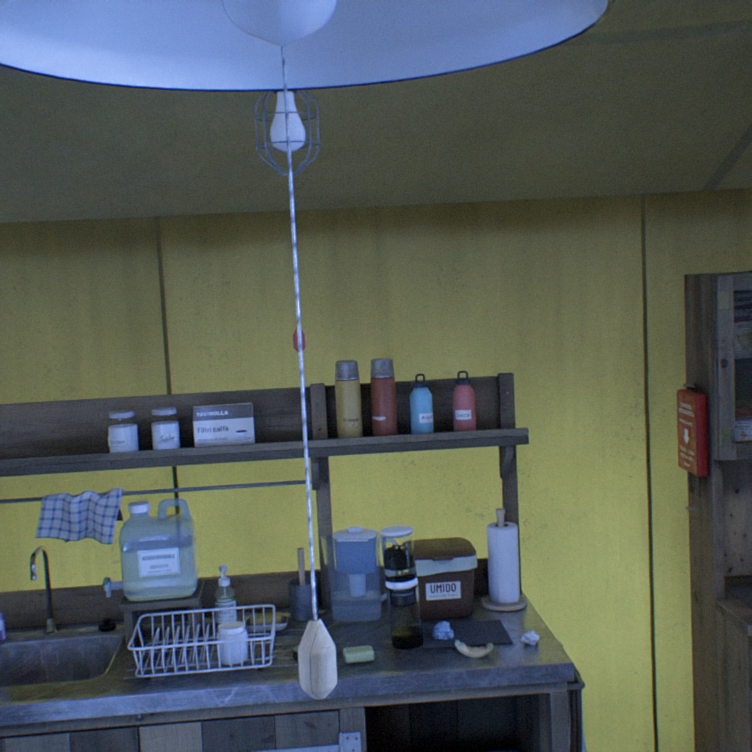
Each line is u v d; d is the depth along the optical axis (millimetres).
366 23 629
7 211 3076
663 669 3423
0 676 3034
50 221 3151
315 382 3252
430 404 3066
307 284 3221
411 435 3028
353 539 3031
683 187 3242
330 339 3243
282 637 2968
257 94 2553
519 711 3233
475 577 3253
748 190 3282
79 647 3062
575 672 2877
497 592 3115
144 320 3202
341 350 3249
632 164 3061
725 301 2992
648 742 3443
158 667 2751
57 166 2842
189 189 3017
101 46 606
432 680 2665
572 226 3263
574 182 3149
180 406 3139
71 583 3267
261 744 2683
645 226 3270
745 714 2974
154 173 2907
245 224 3191
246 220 3190
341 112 2662
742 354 3026
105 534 3065
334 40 644
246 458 3002
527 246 3261
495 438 3044
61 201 3038
